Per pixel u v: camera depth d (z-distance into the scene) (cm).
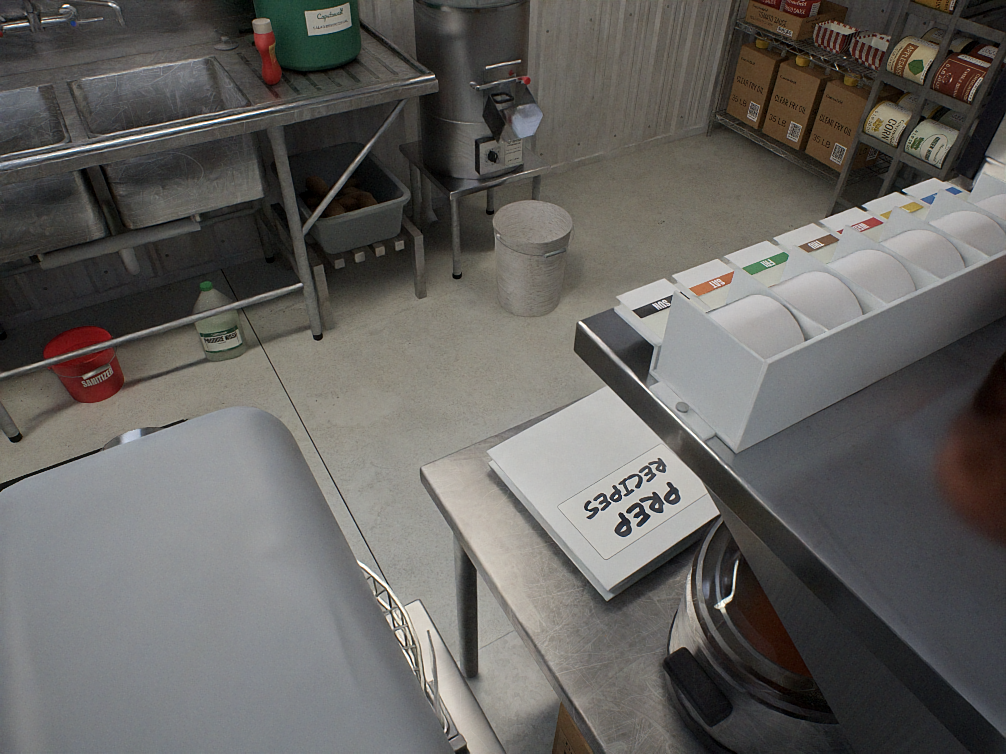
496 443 120.7
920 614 41.5
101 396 251.5
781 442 50.9
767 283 59.5
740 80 383.6
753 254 62.4
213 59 242.2
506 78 259.3
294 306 292.9
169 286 301.5
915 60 282.3
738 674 72.5
